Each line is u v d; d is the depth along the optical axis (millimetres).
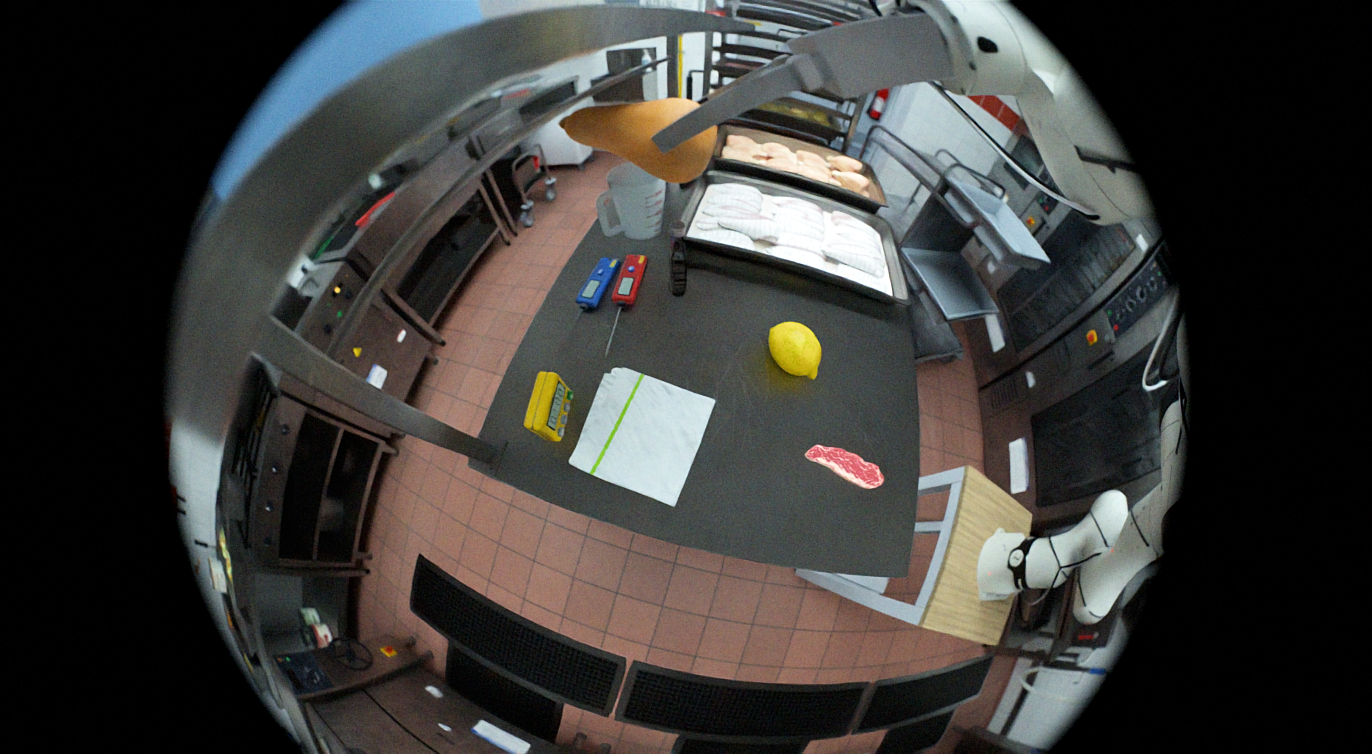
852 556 363
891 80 70
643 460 418
